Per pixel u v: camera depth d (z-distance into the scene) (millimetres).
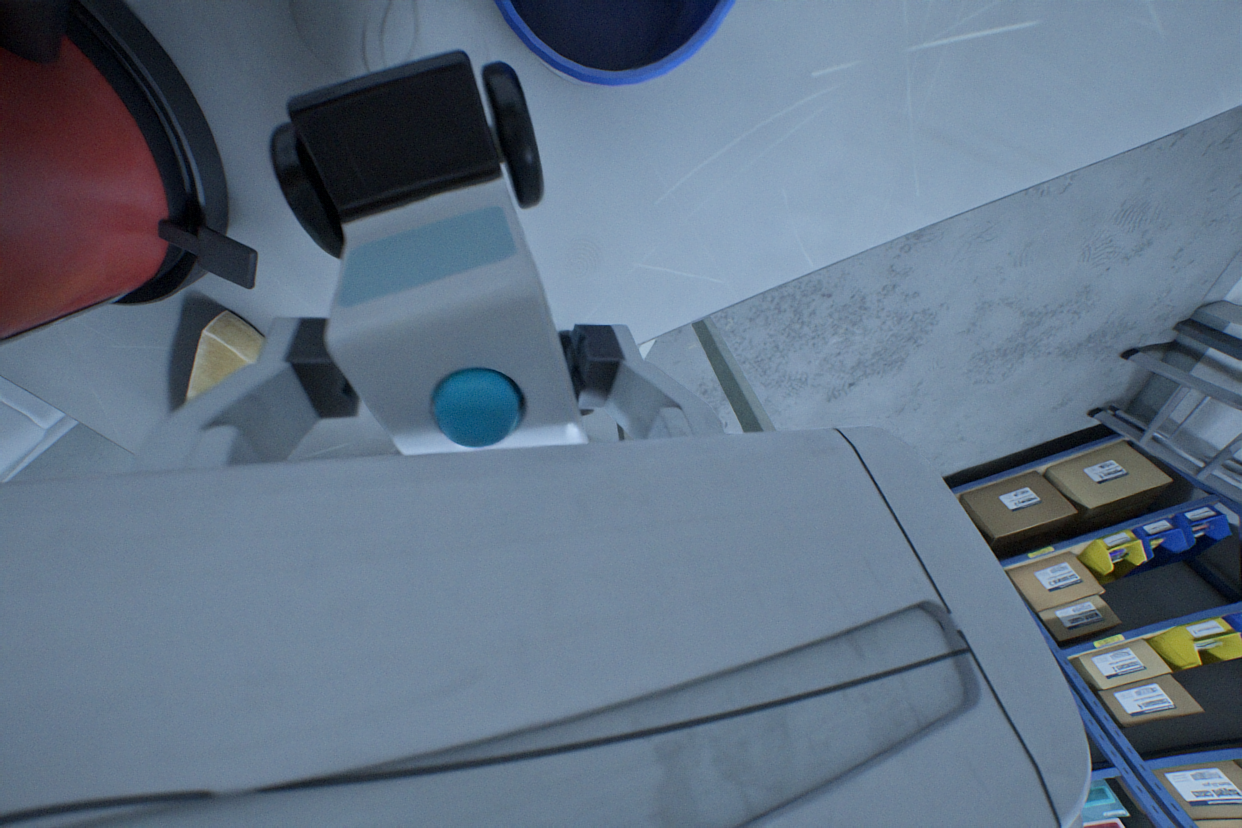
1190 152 916
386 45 162
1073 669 1279
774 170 214
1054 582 1512
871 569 61
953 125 197
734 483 65
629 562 53
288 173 84
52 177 121
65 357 252
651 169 211
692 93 186
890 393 1537
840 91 187
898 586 60
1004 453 1890
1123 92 183
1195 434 1442
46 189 121
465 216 88
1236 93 185
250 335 247
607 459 63
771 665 51
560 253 241
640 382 92
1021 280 1199
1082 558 1595
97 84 131
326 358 73
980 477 2029
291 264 229
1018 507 1732
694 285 262
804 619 53
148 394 284
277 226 213
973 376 1498
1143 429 1662
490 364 80
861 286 1198
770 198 225
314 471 50
